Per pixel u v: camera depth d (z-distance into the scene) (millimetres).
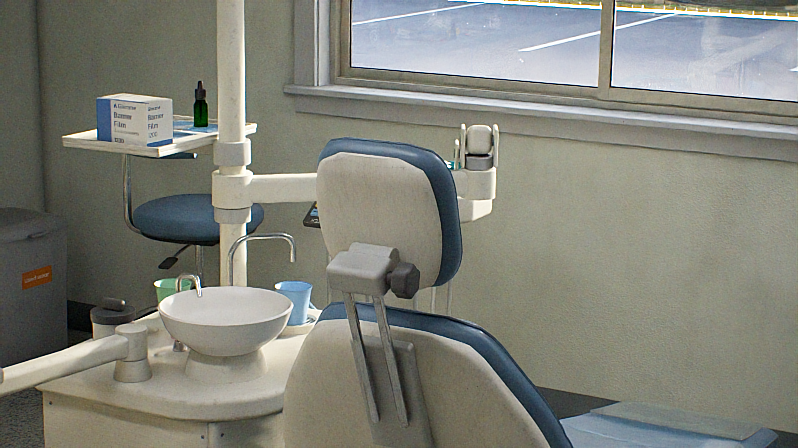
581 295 4333
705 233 4120
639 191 4187
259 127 4746
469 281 4498
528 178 4339
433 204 1829
